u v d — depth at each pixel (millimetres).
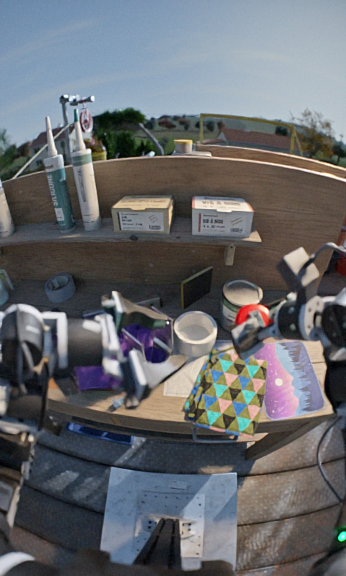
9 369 219
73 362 225
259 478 883
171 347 540
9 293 783
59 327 223
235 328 298
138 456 1029
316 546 458
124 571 75
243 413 436
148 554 174
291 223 590
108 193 594
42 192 597
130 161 531
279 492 795
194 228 529
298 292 249
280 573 384
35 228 636
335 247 204
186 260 718
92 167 496
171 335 508
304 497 733
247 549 560
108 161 533
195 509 506
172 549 205
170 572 81
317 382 482
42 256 761
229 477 595
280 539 566
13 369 206
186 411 465
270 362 546
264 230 618
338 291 1981
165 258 721
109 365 235
